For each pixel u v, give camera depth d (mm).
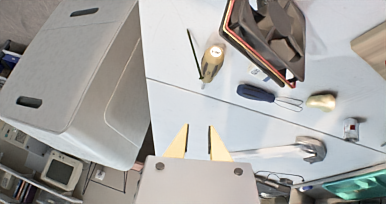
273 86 399
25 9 1586
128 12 794
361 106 366
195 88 485
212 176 149
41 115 675
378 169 539
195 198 133
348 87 336
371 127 412
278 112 474
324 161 650
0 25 1903
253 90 405
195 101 538
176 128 744
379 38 224
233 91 453
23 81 806
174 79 476
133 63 845
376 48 238
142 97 925
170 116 666
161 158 161
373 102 345
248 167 157
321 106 366
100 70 701
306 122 476
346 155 567
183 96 532
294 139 570
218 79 431
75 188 2292
